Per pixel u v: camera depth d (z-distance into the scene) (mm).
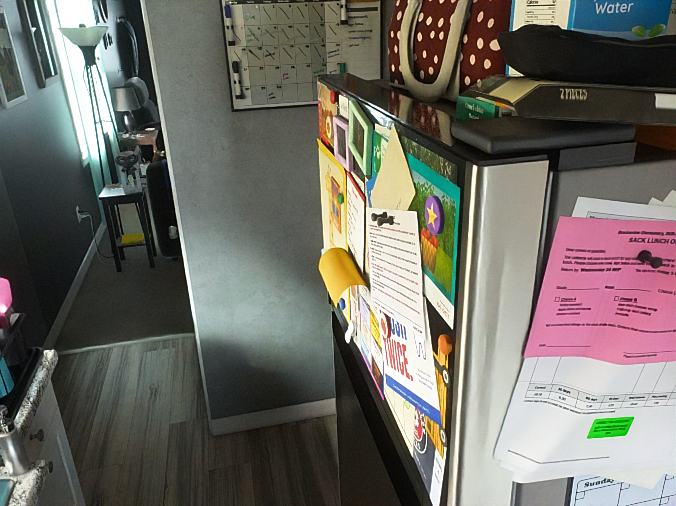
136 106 6033
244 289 2365
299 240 2335
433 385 609
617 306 534
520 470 571
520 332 524
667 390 566
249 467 2417
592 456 576
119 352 3272
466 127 491
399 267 671
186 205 2173
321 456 2460
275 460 2448
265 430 2623
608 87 457
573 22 545
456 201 493
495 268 490
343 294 1057
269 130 2134
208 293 2335
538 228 484
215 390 2524
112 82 6630
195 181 2145
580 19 546
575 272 505
